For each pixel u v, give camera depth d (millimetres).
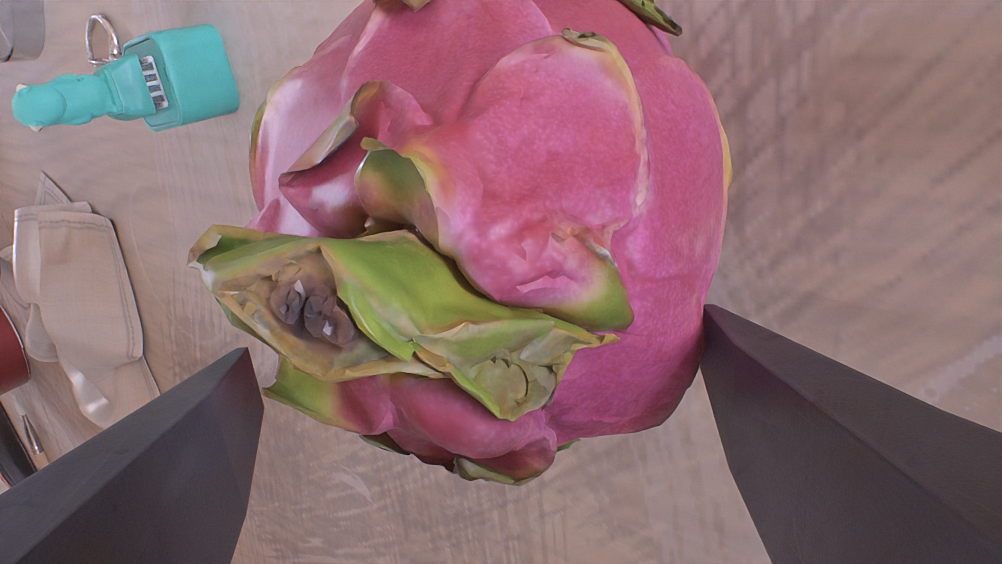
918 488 61
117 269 372
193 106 242
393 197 74
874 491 68
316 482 318
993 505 58
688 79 106
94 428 508
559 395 85
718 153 108
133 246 356
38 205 401
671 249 89
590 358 86
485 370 71
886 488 66
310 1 213
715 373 102
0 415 675
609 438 198
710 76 146
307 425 305
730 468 100
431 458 96
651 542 201
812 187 141
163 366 385
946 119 123
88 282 378
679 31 108
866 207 136
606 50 86
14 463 682
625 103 87
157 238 335
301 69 110
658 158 91
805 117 137
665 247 88
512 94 80
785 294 152
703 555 191
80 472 76
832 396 77
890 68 125
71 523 68
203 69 244
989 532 55
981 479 61
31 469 675
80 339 385
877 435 69
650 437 188
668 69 102
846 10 126
